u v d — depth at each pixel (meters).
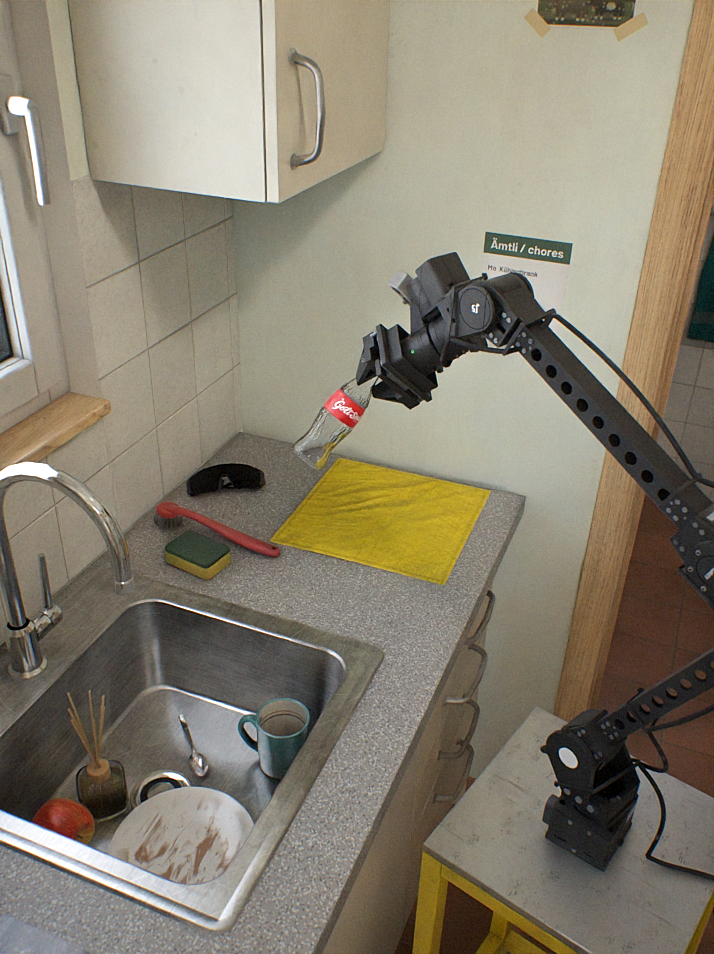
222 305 1.716
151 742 1.388
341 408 1.199
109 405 1.410
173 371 1.603
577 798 1.201
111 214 1.341
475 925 1.919
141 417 1.539
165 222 1.477
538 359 1.055
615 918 1.158
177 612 1.413
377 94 1.416
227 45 1.105
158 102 1.177
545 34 1.331
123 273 1.401
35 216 1.239
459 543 1.569
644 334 1.480
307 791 1.106
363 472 1.767
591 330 1.523
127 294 1.423
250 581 1.464
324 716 1.212
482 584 1.472
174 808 1.273
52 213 1.281
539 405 1.627
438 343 1.127
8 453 1.259
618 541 1.687
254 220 1.667
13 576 1.185
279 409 1.857
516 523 1.669
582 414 1.013
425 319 1.160
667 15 1.262
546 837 1.259
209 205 1.592
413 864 1.680
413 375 1.156
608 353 1.531
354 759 1.153
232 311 1.758
